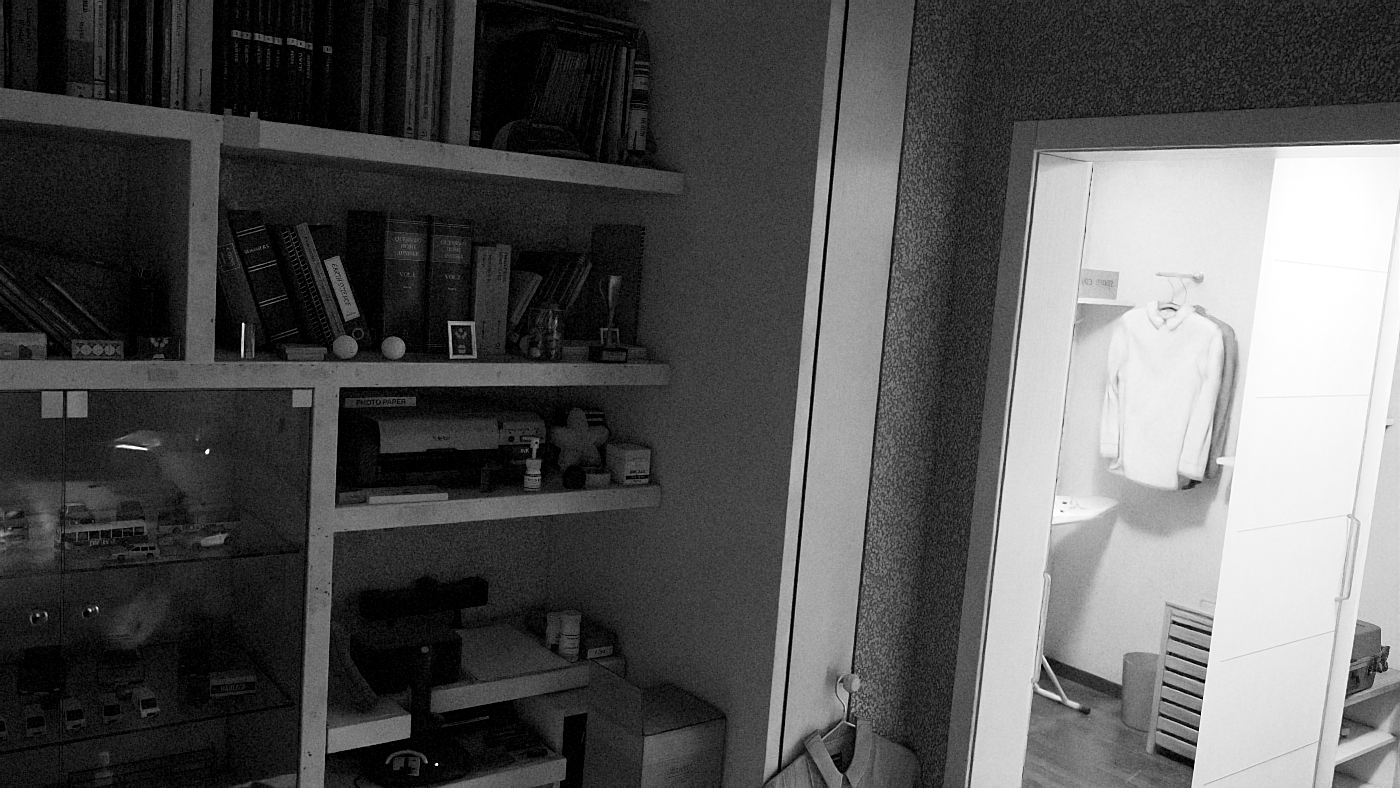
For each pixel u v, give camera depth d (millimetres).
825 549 2270
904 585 2419
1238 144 1895
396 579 2681
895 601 2408
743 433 2294
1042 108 2207
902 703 2468
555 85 2474
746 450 2287
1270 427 3176
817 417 2207
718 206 2348
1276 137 1844
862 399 2271
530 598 2900
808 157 2135
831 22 2090
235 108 2062
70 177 2179
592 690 2343
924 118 2261
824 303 2177
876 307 2258
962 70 2302
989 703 2364
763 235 2238
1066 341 2344
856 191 2184
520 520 2852
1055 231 2274
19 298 1834
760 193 2244
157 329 1950
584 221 2755
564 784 2507
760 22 2238
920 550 2430
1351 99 1766
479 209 2672
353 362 2076
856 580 2333
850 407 2255
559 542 2866
